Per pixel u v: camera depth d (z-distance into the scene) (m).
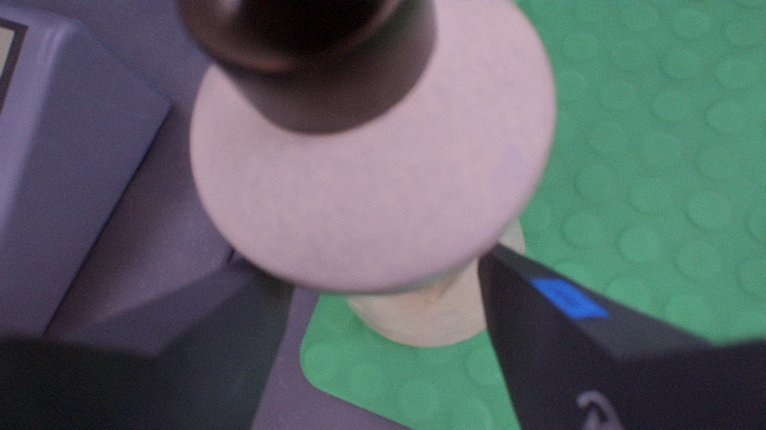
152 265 0.226
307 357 0.196
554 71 0.215
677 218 0.185
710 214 0.183
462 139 0.070
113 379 0.051
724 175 0.187
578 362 0.067
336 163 0.068
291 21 0.052
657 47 0.209
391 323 0.153
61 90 0.193
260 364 0.091
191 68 0.260
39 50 0.186
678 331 0.065
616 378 0.058
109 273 0.229
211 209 0.083
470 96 0.070
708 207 0.184
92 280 0.230
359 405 0.186
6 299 0.200
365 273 0.074
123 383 0.053
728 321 0.171
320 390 0.193
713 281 0.176
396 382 0.186
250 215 0.077
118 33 0.279
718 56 0.202
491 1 0.082
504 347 0.094
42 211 0.202
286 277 0.078
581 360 0.066
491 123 0.072
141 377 0.056
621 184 0.193
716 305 0.173
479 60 0.072
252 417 0.089
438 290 0.124
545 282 0.081
